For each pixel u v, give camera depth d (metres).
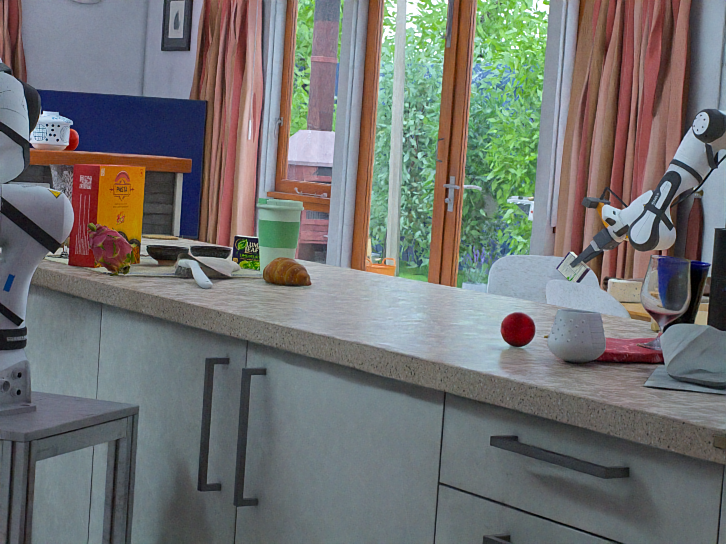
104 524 3.208
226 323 3.024
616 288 5.661
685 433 2.119
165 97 11.483
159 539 3.253
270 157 10.497
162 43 11.481
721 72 7.408
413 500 2.604
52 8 11.330
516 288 6.518
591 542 2.283
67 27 11.401
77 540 3.538
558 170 8.338
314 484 2.826
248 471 2.995
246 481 3.000
